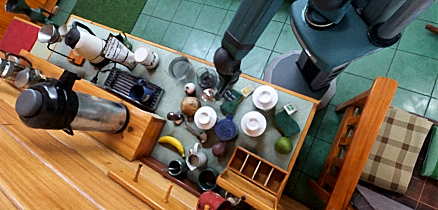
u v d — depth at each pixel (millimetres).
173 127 940
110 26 2451
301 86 1432
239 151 827
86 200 465
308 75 1358
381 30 591
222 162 842
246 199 644
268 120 826
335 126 1543
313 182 1355
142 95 902
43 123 543
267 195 709
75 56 1203
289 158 774
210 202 570
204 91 864
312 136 1575
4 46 2205
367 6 620
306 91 1416
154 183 717
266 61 1808
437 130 988
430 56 1465
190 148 885
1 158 474
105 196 511
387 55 1546
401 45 1534
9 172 441
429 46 1480
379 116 965
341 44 650
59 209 403
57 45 1298
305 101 801
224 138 758
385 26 571
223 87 546
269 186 767
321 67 699
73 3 2753
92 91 939
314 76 1262
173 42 2140
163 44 2172
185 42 2099
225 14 2033
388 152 1048
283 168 772
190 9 2170
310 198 1489
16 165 475
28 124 542
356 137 977
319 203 1466
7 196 380
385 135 1067
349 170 960
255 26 392
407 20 509
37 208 381
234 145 843
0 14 2311
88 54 1044
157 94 978
